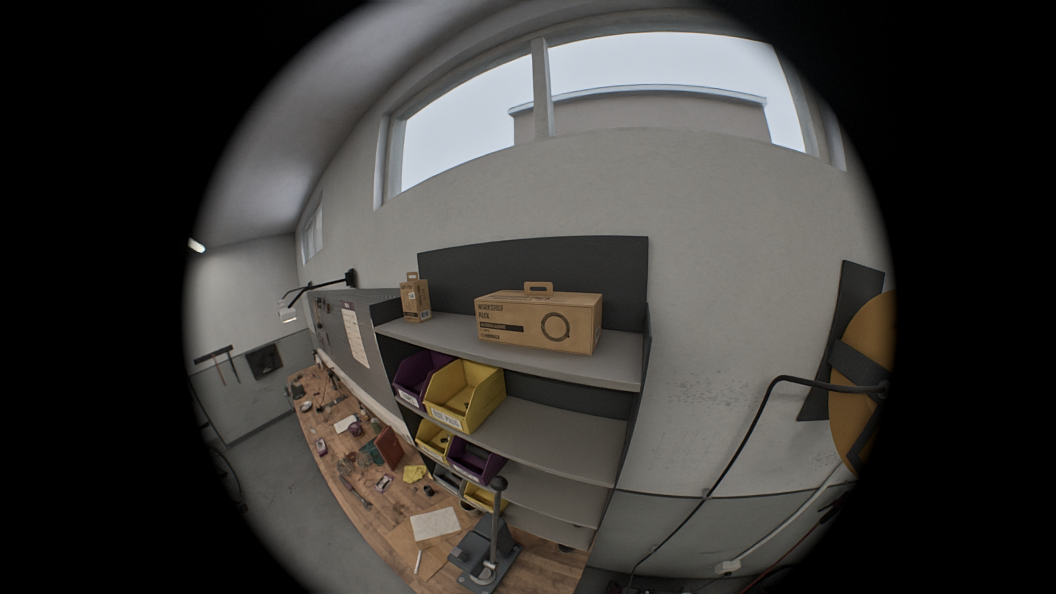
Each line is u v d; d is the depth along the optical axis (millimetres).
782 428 304
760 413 305
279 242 1745
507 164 439
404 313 538
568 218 425
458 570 462
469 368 614
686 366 401
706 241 325
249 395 1307
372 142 627
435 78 464
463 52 364
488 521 512
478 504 580
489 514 538
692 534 496
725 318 343
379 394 1122
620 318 420
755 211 259
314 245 1459
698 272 348
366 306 876
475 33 317
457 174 499
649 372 440
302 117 382
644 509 552
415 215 600
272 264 1700
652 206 351
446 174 512
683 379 410
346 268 951
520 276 486
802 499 254
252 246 1318
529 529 529
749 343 327
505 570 473
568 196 411
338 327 1233
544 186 423
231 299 1099
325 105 408
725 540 432
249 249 1280
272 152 439
